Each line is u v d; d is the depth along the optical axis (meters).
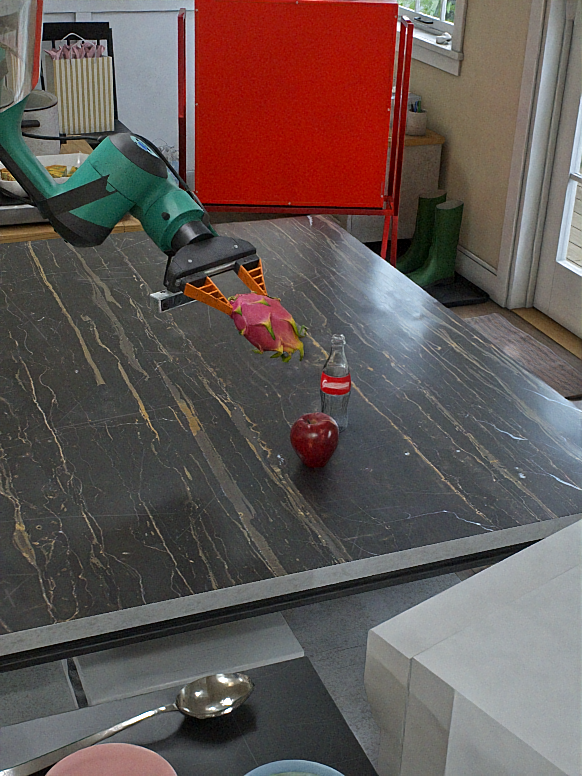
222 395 2.029
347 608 2.350
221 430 1.912
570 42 4.025
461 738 1.215
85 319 2.312
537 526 1.698
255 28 3.850
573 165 4.133
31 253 2.647
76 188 1.614
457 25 4.520
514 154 4.256
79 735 1.059
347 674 2.167
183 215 1.666
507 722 1.159
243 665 1.957
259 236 2.819
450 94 4.678
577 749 1.129
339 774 0.955
